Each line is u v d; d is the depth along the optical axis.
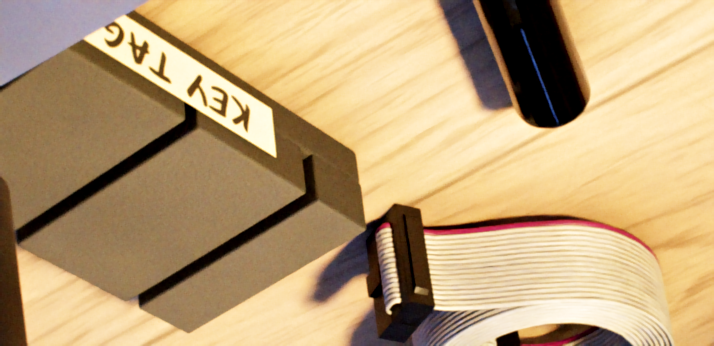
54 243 0.385
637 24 0.382
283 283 0.438
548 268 0.414
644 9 0.379
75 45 0.345
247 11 0.369
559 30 0.363
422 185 0.415
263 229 0.390
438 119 0.399
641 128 0.408
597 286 0.413
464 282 0.414
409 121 0.399
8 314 0.101
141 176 0.372
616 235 0.424
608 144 0.411
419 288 0.406
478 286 0.413
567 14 0.378
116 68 0.351
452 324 0.418
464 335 0.416
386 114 0.396
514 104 0.381
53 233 0.383
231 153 0.369
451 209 0.423
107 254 0.390
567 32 0.366
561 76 0.370
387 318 0.411
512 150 0.409
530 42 0.361
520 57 0.364
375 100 0.392
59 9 0.225
